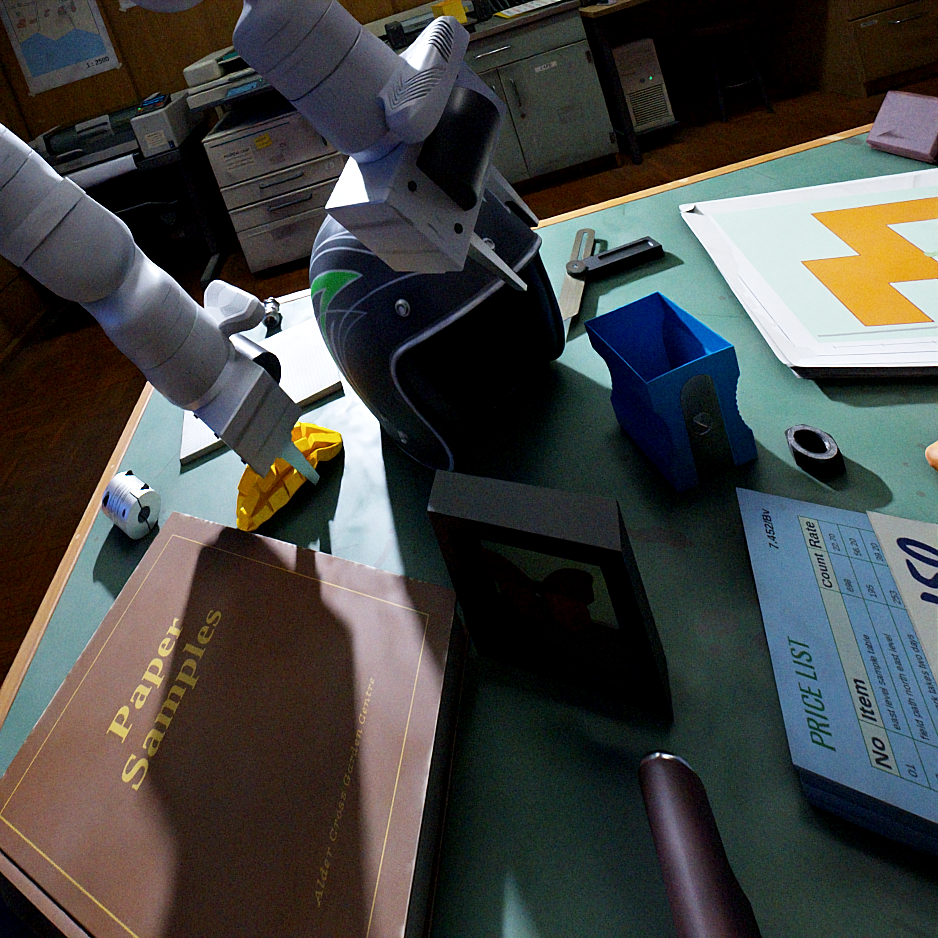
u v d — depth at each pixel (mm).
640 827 278
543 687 339
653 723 310
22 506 1614
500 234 477
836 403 444
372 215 307
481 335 652
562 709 327
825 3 2280
